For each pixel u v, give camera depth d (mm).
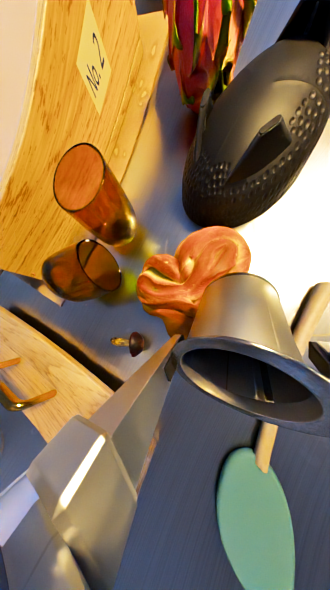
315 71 131
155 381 65
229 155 142
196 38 166
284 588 133
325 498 135
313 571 136
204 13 161
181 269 149
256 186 145
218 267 134
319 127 139
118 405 52
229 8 148
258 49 203
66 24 197
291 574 133
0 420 265
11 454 246
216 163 148
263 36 203
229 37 165
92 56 216
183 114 228
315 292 142
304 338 137
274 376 72
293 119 132
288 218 165
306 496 138
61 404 204
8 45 222
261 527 138
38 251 243
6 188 195
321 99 134
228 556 143
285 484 141
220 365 91
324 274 149
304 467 139
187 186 176
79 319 247
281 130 124
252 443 149
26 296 299
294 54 132
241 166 136
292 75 130
